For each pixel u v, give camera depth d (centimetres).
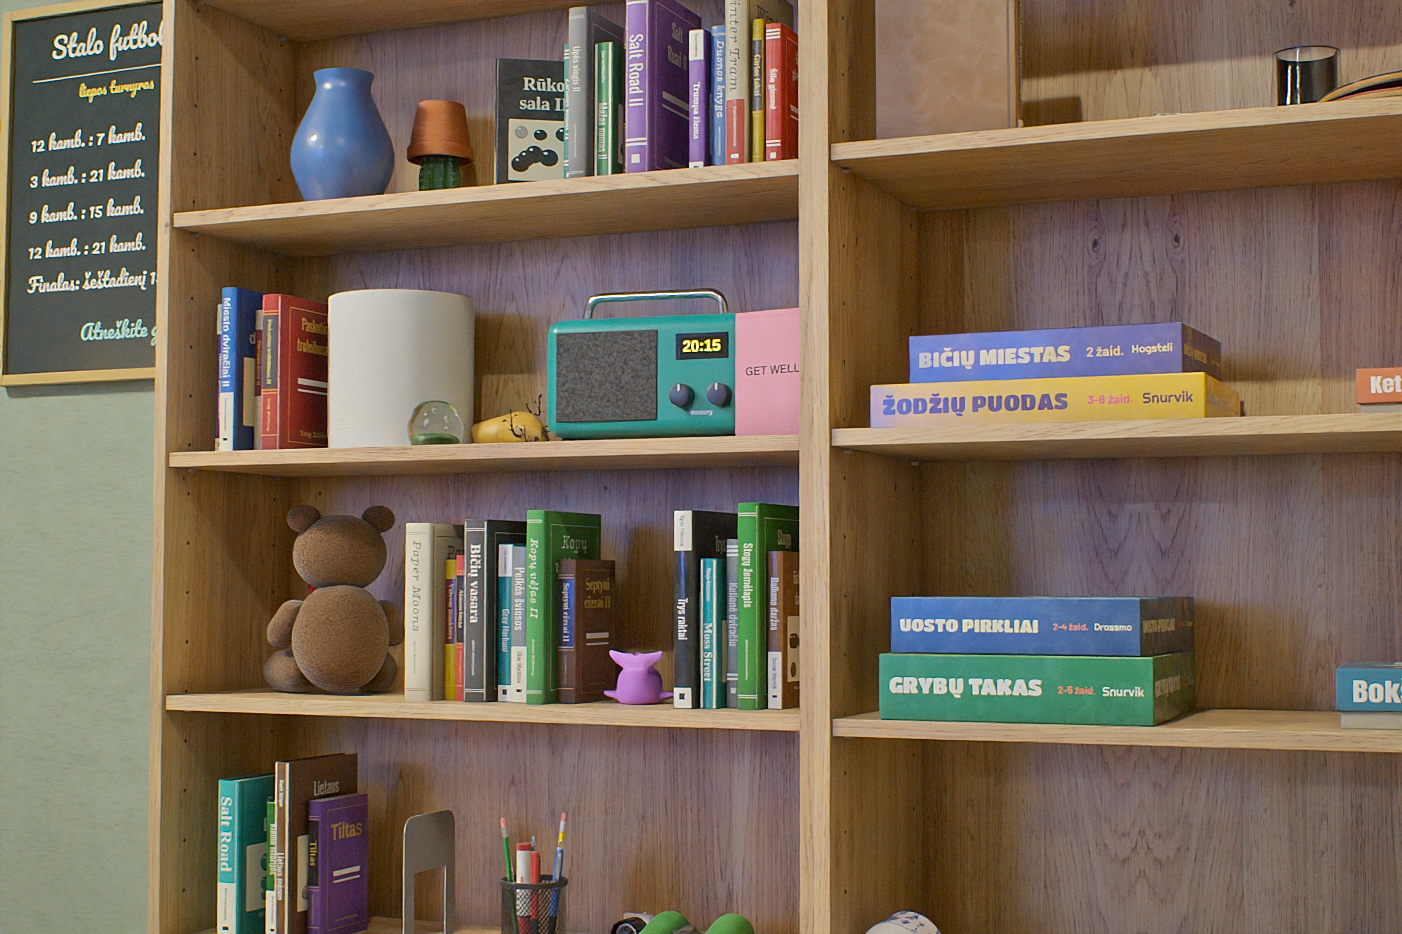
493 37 276.4
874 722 214.9
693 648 234.4
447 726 273.4
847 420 223.8
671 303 263.8
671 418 241.4
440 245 276.5
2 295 307.7
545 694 242.2
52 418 305.6
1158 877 235.3
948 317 249.0
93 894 297.8
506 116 257.3
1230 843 232.3
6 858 304.6
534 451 239.3
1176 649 221.5
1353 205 230.8
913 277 248.0
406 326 256.0
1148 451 227.3
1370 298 229.5
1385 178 228.7
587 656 246.5
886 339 237.4
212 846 266.7
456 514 274.6
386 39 283.2
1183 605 225.3
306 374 263.5
